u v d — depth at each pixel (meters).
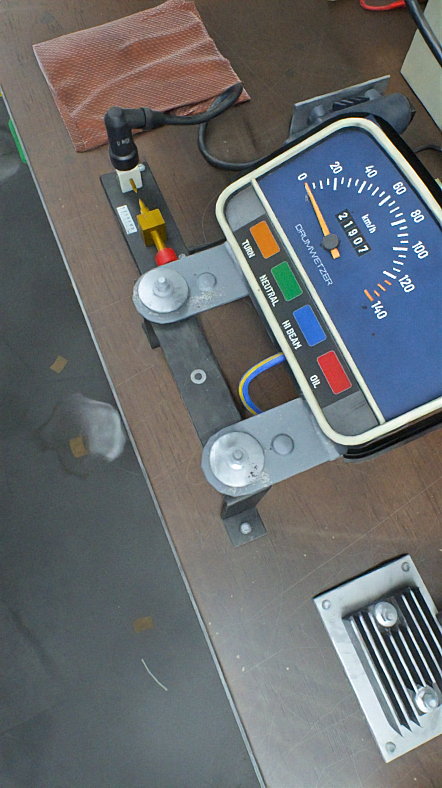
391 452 0.398
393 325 0.244
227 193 0.277
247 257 0.273
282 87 0.514
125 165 0.424
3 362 1.328
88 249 0.448
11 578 1.163
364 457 0.238
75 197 0.465
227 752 1.066
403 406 0.236
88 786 1.041
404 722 0.319
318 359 0.252
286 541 0.375
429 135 0.500
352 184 0.262
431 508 0.385
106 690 1.097
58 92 0.488
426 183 0.257
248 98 0.505
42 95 0.503
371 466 0.394
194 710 1.089
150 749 1.064
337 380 0.248
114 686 1.099
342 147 0.267
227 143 0.490
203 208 0.465
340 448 0.281
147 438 0.396
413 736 0.332
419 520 0.382
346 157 0.266
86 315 0.433
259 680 0.345
